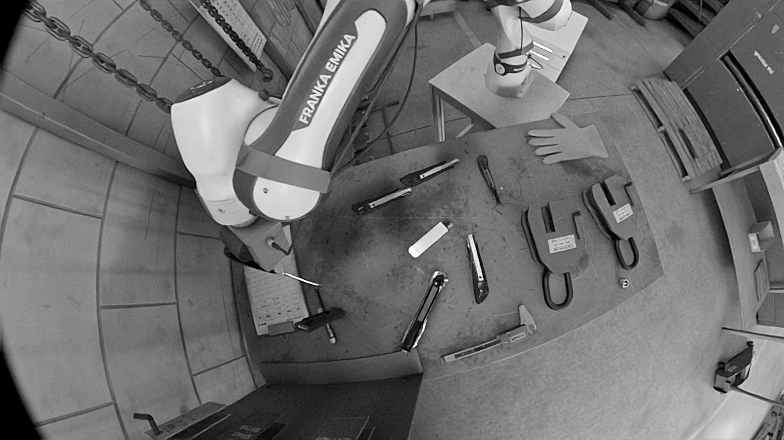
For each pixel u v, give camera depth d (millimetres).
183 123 109
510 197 497
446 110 1577
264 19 783
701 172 1292
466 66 745
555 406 1006
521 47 492
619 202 438
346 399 312
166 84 295
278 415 194
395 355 405
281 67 961
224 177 168
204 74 444
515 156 524
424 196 502
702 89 1351
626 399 957
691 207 1322
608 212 432
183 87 361
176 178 334
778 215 513
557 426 957
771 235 789
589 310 421
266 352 402
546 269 428
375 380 386
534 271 451
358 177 520
